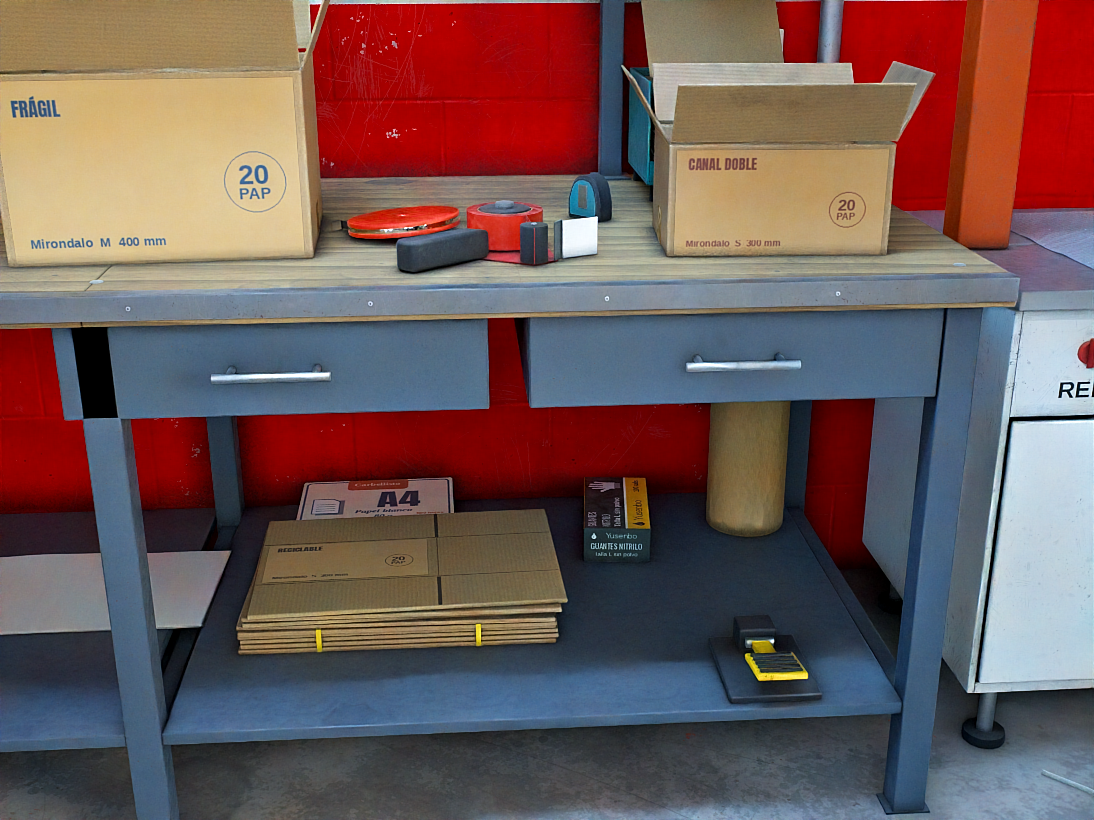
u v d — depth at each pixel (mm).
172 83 1671
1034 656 2052
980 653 2161
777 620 2148
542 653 2050
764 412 2363
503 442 2601
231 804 2008
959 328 1711
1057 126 2457
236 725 1863
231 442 2495
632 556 2348
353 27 2305
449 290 1611
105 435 1678
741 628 2023
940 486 1790
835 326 1697
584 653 2049
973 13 1981
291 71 1685
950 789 2038
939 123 2439
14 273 1697
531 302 1624
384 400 1689
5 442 2527
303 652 2055
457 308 1620
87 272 1701
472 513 2386
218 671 2002
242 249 1756
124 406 1666
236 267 1725
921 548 1823
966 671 2080
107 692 1946
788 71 1950
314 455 2582
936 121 2438
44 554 2374
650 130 2106
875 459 2512
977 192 2043
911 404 2302
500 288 1615
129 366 1648
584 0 2317
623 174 2394
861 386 1730
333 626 2046
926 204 2492
